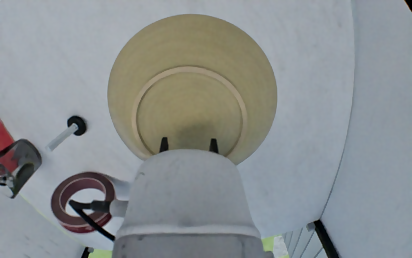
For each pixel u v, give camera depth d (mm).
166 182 77
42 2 104
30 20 112
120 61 142
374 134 137
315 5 111
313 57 141
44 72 151
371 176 155
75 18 122
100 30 132
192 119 142
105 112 183
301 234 1235
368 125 145
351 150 194
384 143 123
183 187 74
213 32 123
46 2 105
